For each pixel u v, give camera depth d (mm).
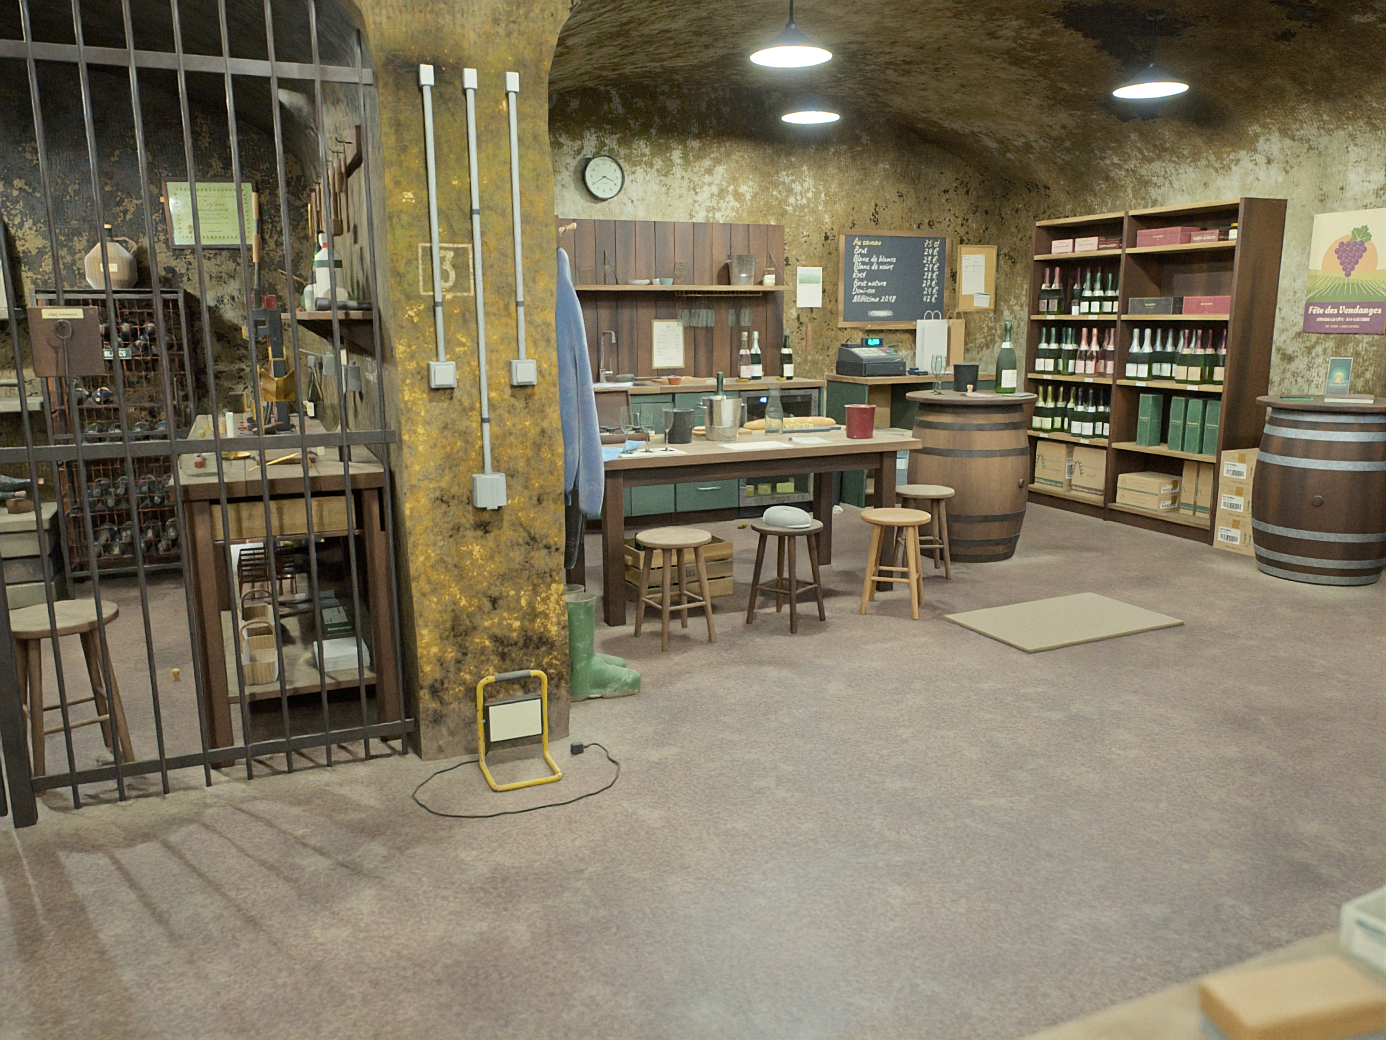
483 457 3146
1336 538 5123
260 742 3080
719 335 7266
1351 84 5155
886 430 7698
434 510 3117
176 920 2403
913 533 4693
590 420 3284
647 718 3582
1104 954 2251
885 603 4972
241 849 2721
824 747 3332
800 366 7586
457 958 2253
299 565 4729
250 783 3106
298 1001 2116
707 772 3158
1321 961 665
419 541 3119
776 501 7033
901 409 7805
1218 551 5991
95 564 2818
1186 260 6503
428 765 3220
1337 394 5307
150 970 2220
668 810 2917
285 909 2444
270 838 2777
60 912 2440
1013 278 7983
